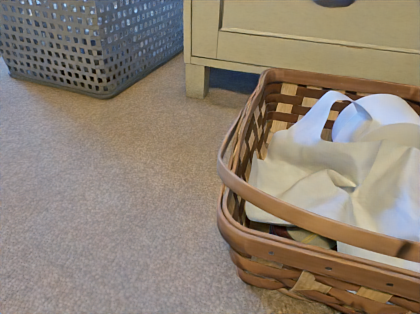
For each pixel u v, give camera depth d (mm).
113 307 335
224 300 347
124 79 777
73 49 745
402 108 460
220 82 860
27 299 339
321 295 299
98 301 340
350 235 242
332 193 437
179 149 583
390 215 394
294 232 395
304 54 630
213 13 639
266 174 517
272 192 483
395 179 410
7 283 353
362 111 462
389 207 399
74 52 684
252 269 307
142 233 418
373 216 429
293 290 320
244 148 447
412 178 395
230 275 372
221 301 346
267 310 340
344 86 581
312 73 584
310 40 612
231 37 655
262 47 647
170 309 336
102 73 759
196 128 650
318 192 438
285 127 642
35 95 741
